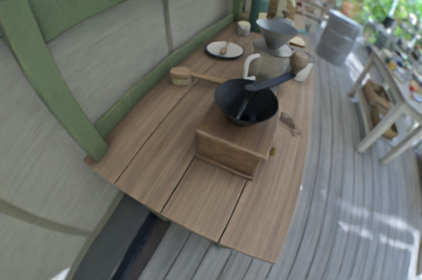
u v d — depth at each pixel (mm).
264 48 400
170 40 566
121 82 452
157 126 422
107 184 553
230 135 287
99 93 397
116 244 735
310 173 1288
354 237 949
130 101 436
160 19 470
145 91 477
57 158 331
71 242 430
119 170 354
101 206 544
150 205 316
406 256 690
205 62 581
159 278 875
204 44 665
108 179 341
